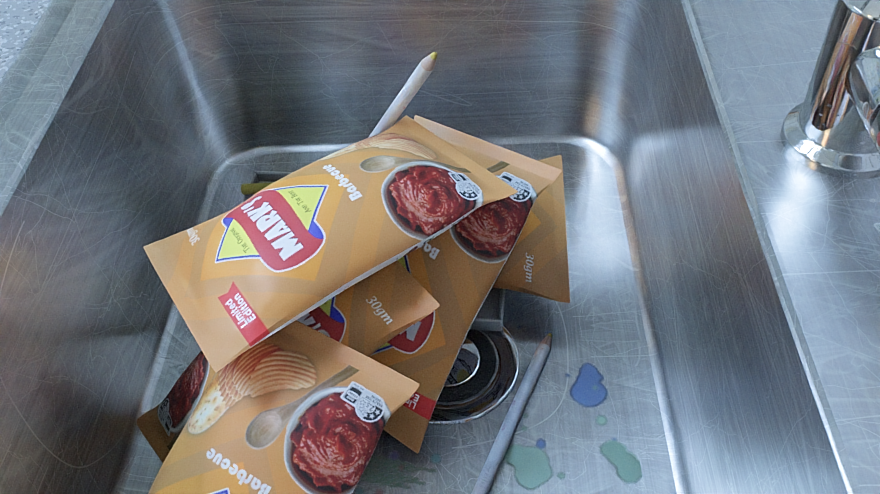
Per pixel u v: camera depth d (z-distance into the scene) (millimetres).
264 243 429
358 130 682
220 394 431
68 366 455
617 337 542
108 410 493
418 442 485
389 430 494
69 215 468
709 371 432
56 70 485
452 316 486
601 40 617
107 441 489
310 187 453
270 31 625
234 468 410
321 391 422
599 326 549
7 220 414
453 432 502
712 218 430
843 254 353
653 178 552
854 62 349
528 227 553
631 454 485
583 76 641
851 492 286
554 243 555
